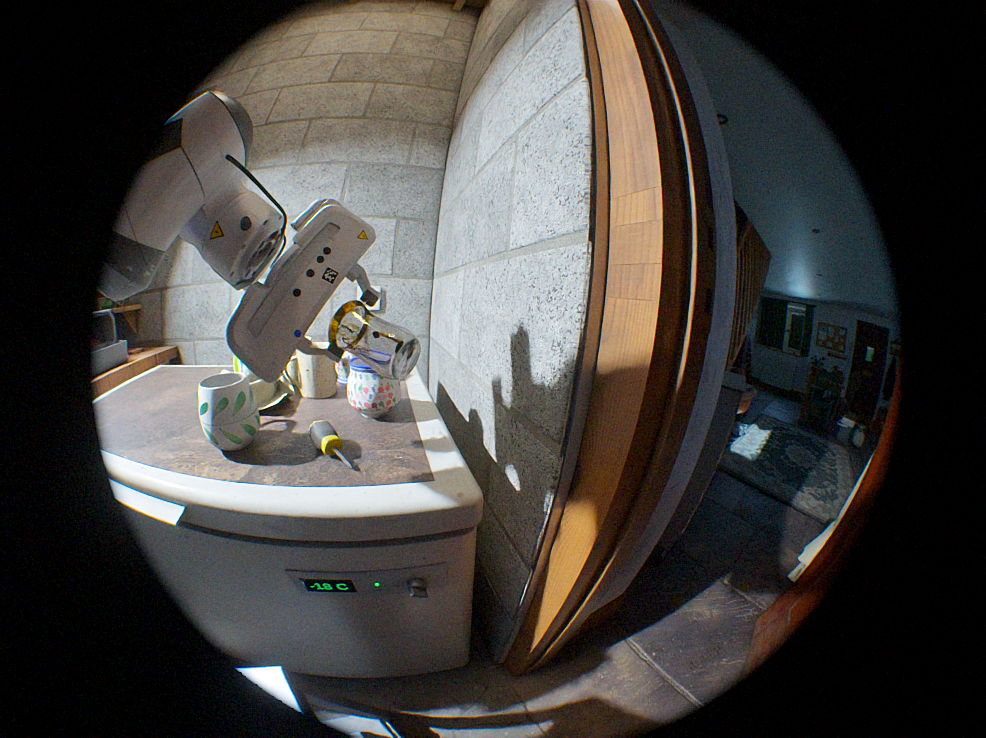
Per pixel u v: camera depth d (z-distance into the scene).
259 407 0.349
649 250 0.195
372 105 0.676
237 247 0.146
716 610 0.490
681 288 0.203
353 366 0.380
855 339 1.883
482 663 0.463
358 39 0.489
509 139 0.372
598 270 0.242
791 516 0.803
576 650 0.502
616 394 0.238
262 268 0.213
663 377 0.216
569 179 0.241
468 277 0.565
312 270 0.216
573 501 0.288
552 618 0.295
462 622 0.339
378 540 0.246
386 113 0.712
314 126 0.612
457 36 0.654
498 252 0.418
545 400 0.301
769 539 0.730
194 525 0.136
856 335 1.851
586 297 0.244
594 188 0.225
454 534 0.278
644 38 0.126
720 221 0.338
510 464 0.384
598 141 0.211
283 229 0.215
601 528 0.242
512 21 0.312
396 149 0.782
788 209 1.037
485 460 0.481
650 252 0.194
